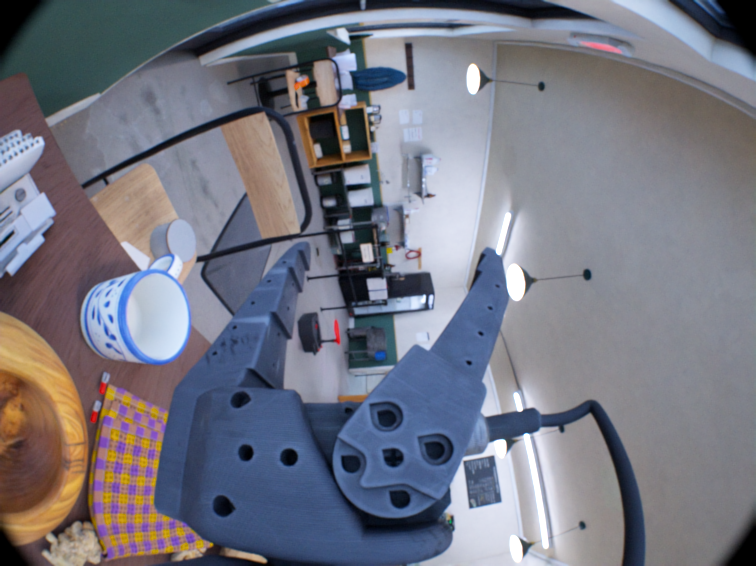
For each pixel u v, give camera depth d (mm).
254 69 1785
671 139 838
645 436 1188
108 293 152
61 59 131
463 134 3650
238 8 379
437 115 3428
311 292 3399
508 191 3452
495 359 4682
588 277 1982
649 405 1213
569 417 51
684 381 926
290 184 2844
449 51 2669
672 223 1008
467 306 73
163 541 152
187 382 55
